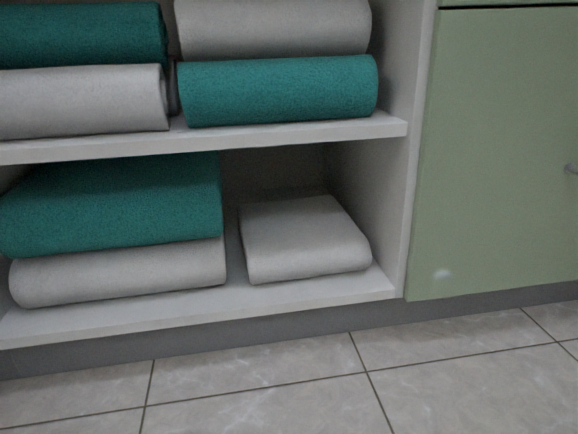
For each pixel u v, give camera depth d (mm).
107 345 639
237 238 792
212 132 502
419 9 465
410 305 710
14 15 468
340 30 525
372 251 717
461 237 580
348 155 802
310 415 563
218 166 746
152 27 489
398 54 531
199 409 577
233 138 493
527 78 493
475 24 454
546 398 577
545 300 763
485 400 577
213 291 633
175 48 860
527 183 559
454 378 615
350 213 830
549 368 627
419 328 718
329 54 548
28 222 530
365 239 651
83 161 700
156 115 488
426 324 727
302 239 653
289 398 590
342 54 553
